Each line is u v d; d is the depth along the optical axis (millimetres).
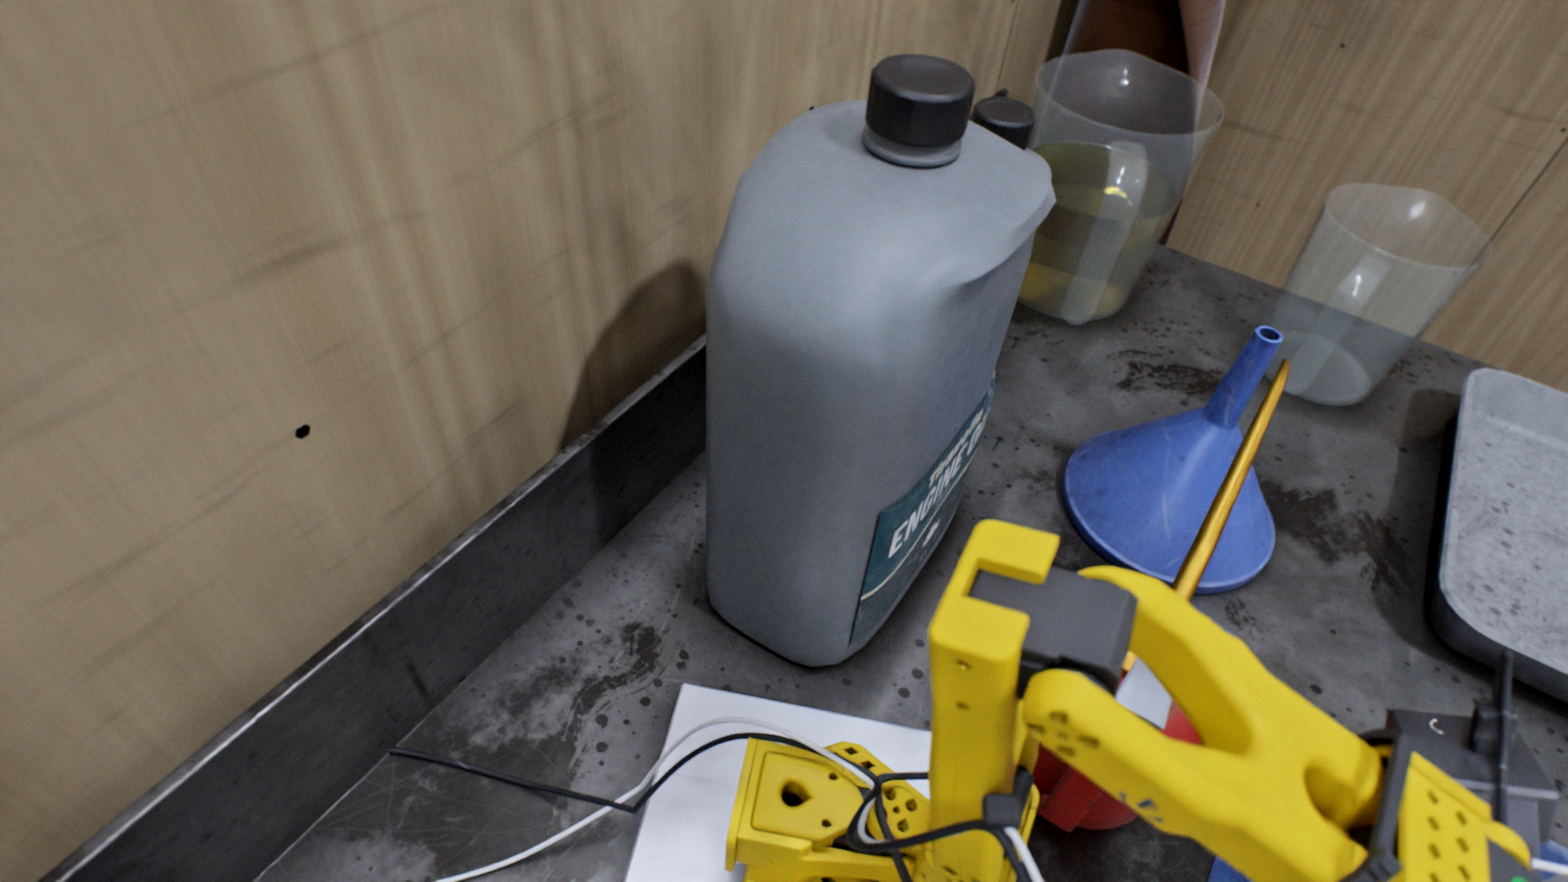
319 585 409
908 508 439
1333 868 223
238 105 283
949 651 234
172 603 345
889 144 363
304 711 392
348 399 375
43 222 251
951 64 365
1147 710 349
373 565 434
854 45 622
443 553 434
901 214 346
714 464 439
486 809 446
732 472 428
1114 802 433
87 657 324
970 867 299
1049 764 439
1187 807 221
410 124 340
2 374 260
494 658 506
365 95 319
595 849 437
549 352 479
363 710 428
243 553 363
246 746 370
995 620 236
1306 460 676
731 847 364
